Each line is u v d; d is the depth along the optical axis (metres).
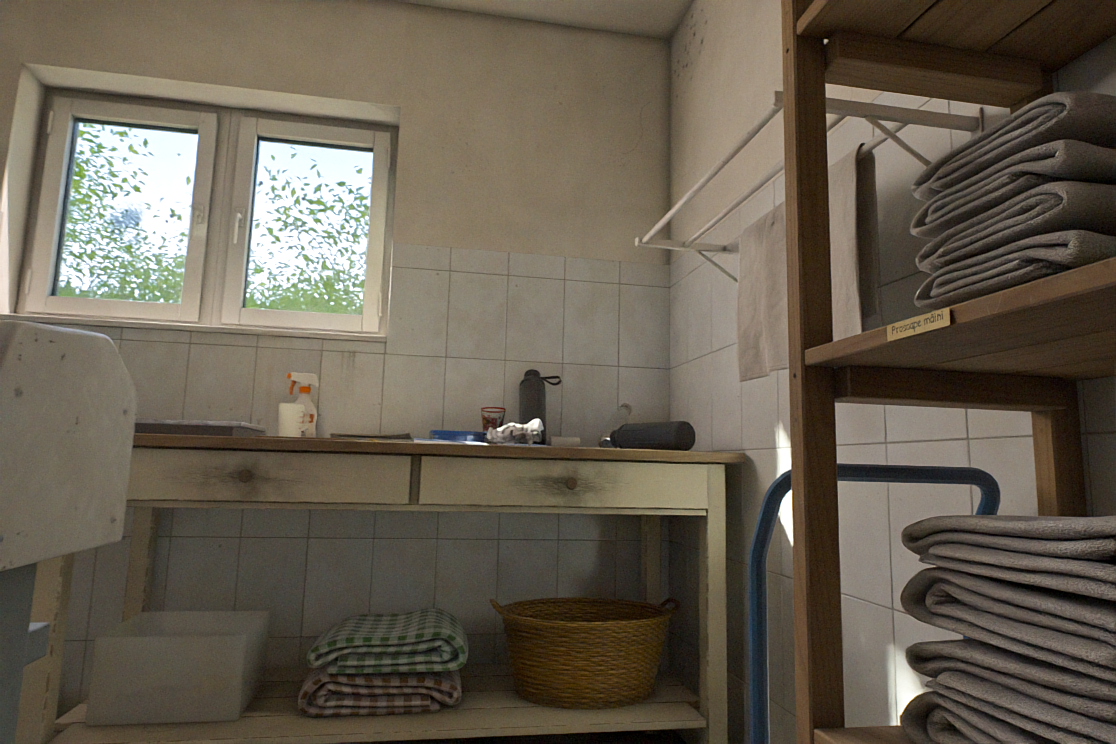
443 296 2.398
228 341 2.251
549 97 2.569
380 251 2.508
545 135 2.546
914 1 0.843
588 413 2.437
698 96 2.367
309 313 2.433
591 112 2.591
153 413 2.182
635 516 2.419
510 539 2.333
